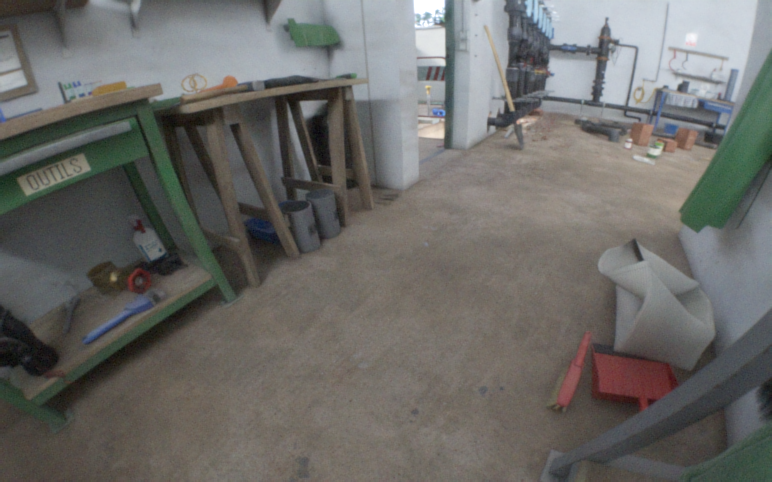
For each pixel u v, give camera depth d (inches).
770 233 23.35
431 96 254.62
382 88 60.79
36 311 29.30
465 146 105.30
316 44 53.33
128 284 30.94
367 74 60.26
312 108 64.14
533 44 125.19
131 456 20.45
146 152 25.37
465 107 96.49
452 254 50.19
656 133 141.79
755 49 25.42
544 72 145.18
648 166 91.54
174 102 34.10
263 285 44.96
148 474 19.15
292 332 36.65
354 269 47.80
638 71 157.41
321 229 54.85
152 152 26.46
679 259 44.55
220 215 53.93
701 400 8.42
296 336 36.06
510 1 84.31
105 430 22.40
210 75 42.30
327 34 54.41
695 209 33.36
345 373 31.21
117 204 37.26
